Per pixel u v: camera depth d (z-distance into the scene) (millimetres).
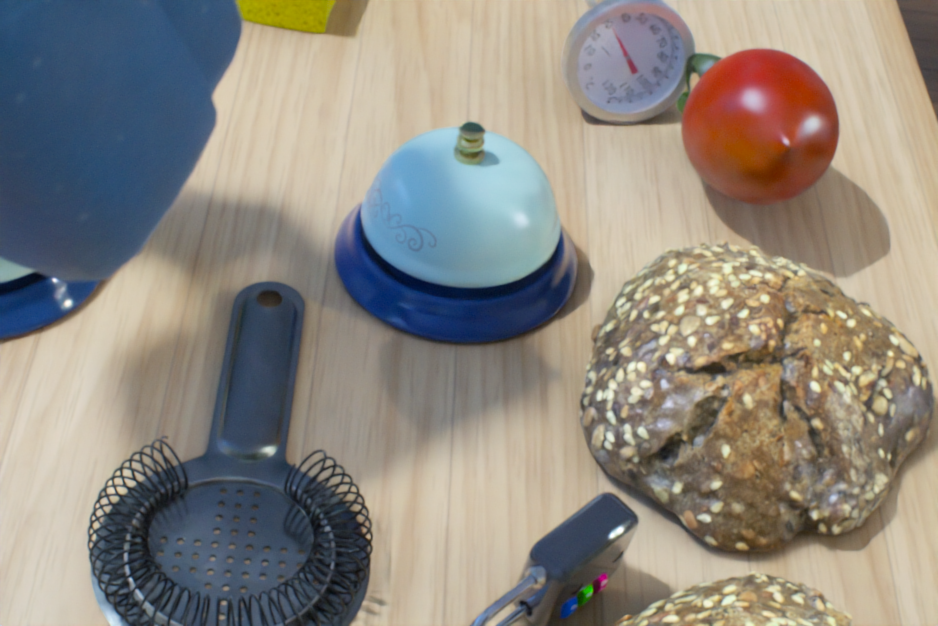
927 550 474
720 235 575
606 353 491
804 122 533
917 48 2309
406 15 661
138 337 508
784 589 421
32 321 502
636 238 569
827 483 467
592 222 573
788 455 464
